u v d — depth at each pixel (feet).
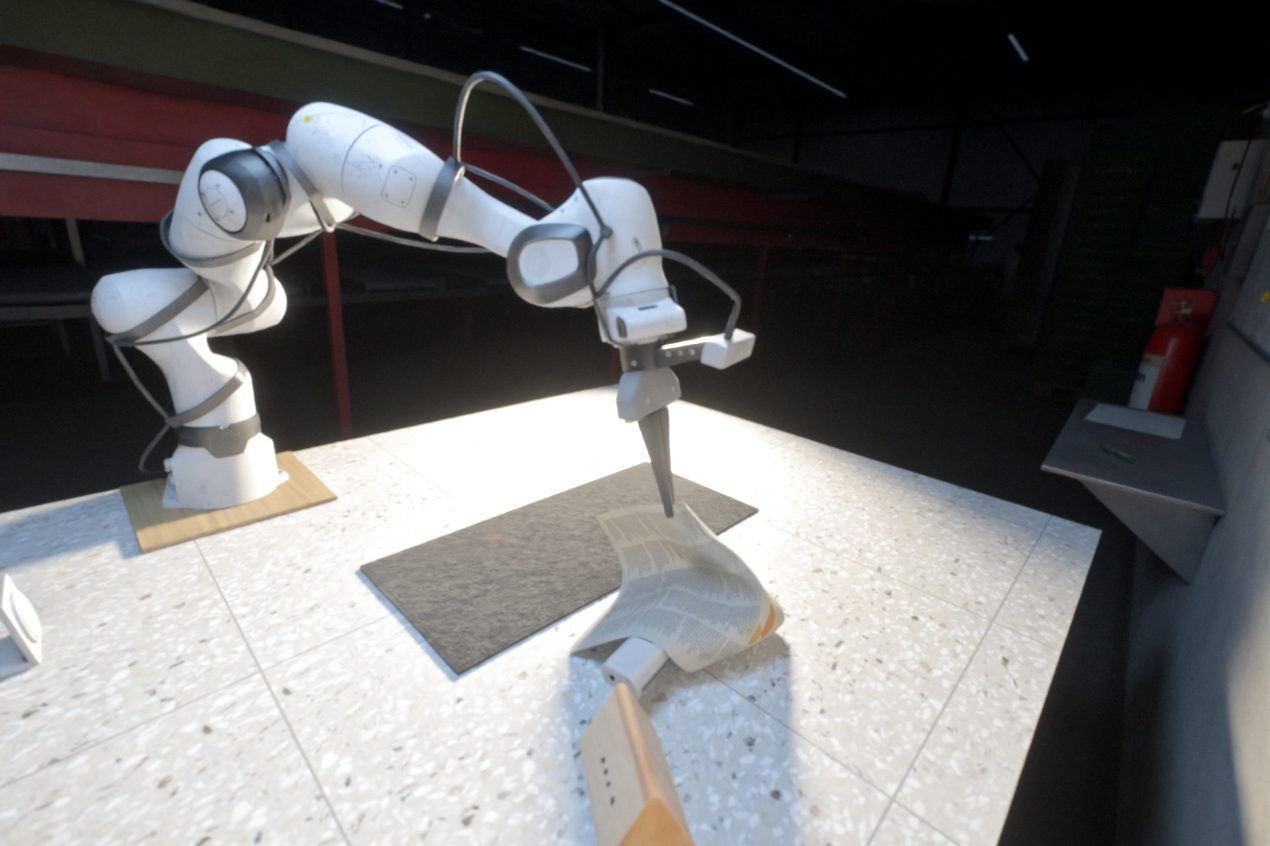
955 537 3.344
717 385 17.209
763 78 57.051
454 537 3.019
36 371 14.847
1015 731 2.012
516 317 27.645
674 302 2.180
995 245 55.719
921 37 43.443
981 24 40.381
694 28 44.270
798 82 57.744
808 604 2.652
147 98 7.614
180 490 3.106
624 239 2.018
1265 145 7.654
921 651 2.382
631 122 12.157
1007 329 25.879
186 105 7.914
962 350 25.713
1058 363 17.548
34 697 1.934
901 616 2.601
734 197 18.194
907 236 30.964
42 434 10.902
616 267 2.047
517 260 2.082
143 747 1.773
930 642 2.440
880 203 23.661
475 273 13.311
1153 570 5.898
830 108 63.925
